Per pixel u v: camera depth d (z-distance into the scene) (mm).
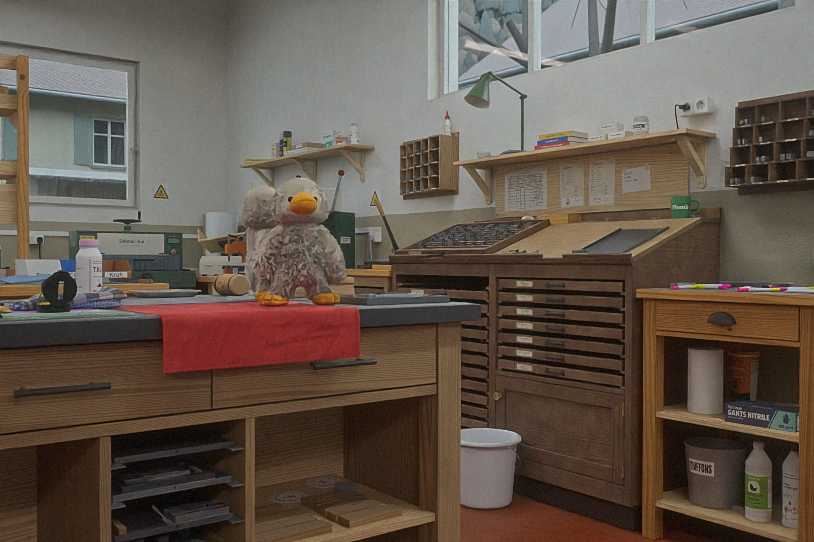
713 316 2680
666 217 3468
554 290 3730
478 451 3210
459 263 3687
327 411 2197
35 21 6031
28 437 1322
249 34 6623
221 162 6950
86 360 1376
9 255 5939
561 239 3473
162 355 1457
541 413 3302
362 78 5334
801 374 2469
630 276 2942
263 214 1906
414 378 1810
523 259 3344
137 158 6577
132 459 1453
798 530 2479
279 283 1713
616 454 2996
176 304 1795
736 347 3209
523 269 3368
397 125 5033
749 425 2652
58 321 1320
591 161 3805
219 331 1474
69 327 1321
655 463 2891
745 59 3211
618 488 2990
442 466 1858
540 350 3319
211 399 1522
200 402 1502
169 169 6670
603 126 3603
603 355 3350
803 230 3032
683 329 2790
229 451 1620
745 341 2617
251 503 1572
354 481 2186
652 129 3556
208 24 6865
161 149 6627
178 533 1651
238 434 1587
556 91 3996
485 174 4381
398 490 2029
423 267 3895
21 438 1316
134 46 6483
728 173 3153
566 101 3946
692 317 2763
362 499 1905
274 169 6297
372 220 5252
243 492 1571
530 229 3708
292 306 1707
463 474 3257
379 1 5178
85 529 1463
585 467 3113
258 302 1874
